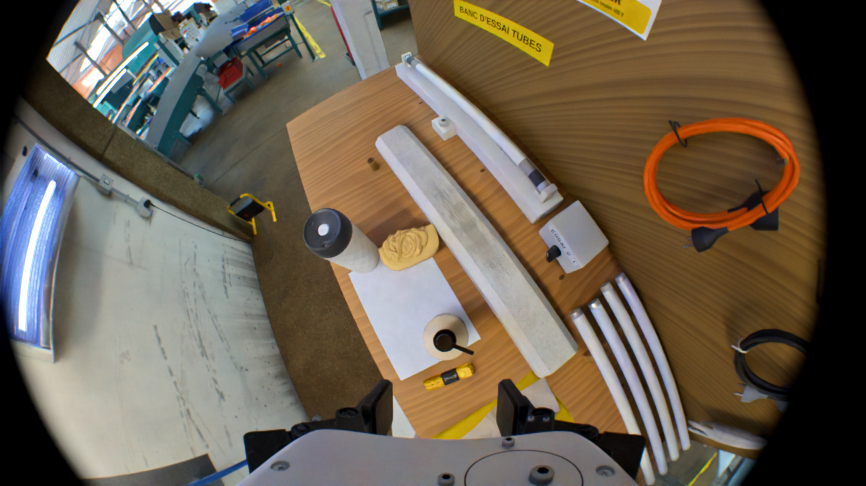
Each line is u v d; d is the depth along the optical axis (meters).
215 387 0.710
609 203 0.368
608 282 0.365
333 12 0.926
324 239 0.339
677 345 0.258
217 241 1.277
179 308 0.761
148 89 3.039
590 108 0.302
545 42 0.296
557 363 0.330
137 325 0.490
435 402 0.382
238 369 0.913
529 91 0.417
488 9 0.347
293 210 1.684
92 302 0.309
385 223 0.532
